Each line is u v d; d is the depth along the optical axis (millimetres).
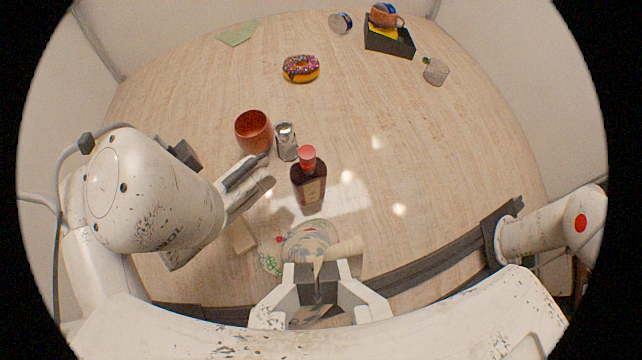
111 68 496
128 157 67
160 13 446
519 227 237
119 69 557
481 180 405
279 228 376
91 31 234
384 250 358
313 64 477
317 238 162
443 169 417
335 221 380
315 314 119
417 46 611
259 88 506
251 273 344
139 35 476
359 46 583
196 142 449
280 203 394
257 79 520
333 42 590
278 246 361
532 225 195
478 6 400
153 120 487
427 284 326
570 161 217
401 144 440
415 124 462
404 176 412
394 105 483
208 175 416
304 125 458
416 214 381
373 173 415
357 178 411
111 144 66
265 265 337
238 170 205
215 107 487
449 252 311
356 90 500
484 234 311
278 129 343
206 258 351
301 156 232
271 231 374
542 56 214
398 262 348
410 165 421
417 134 451
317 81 512
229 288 331
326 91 497
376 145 439
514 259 245
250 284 336
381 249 359
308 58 489
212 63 568
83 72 301
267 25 654
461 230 363
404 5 703
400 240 363
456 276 325
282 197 398
